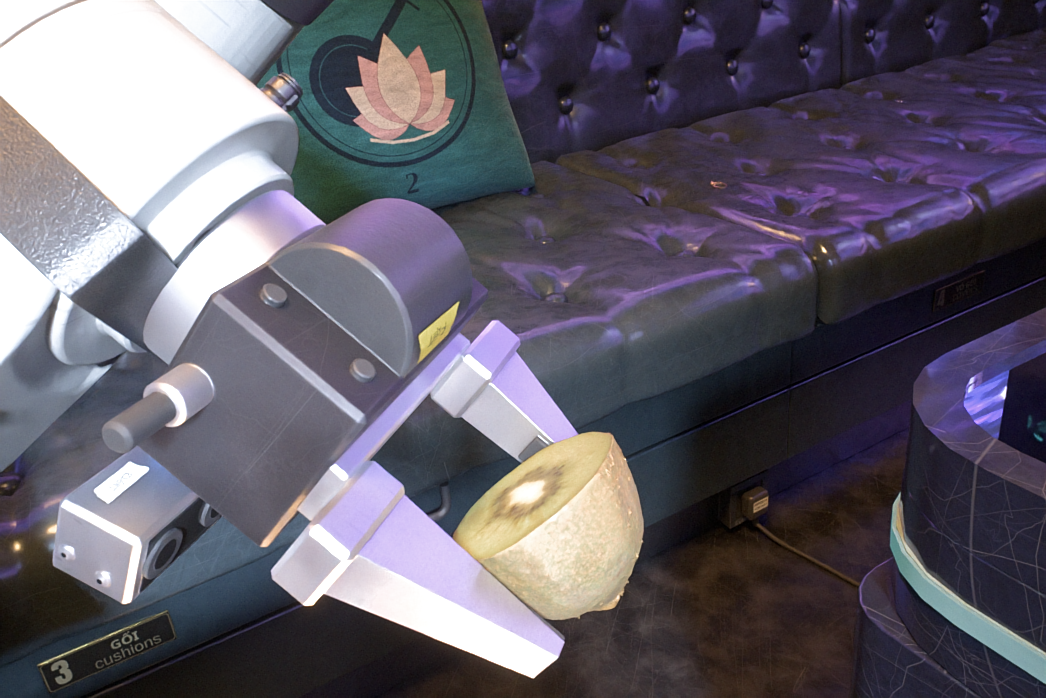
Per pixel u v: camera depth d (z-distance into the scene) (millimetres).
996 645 403
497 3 1494
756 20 1781
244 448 214
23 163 196
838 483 1373
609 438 241
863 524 1284
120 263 197
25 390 227
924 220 1177
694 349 1019
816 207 1251
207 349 205
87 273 193
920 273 1193
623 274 1067
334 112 1231
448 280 232
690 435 1143
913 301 1291
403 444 859
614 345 966
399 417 235
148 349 242
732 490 1250
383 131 1260
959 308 1357
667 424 1114
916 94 1746
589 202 1319
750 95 1820
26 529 731
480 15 1356
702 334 1016
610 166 1484
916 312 1304
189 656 876
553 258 1142
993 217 1236
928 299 1308
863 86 1837
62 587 735
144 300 218
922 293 1296
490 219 1301
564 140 1630
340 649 968
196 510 259
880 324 1269
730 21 1745
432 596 205
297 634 932
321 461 208
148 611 837
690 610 1164
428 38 1290
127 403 888
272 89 255
